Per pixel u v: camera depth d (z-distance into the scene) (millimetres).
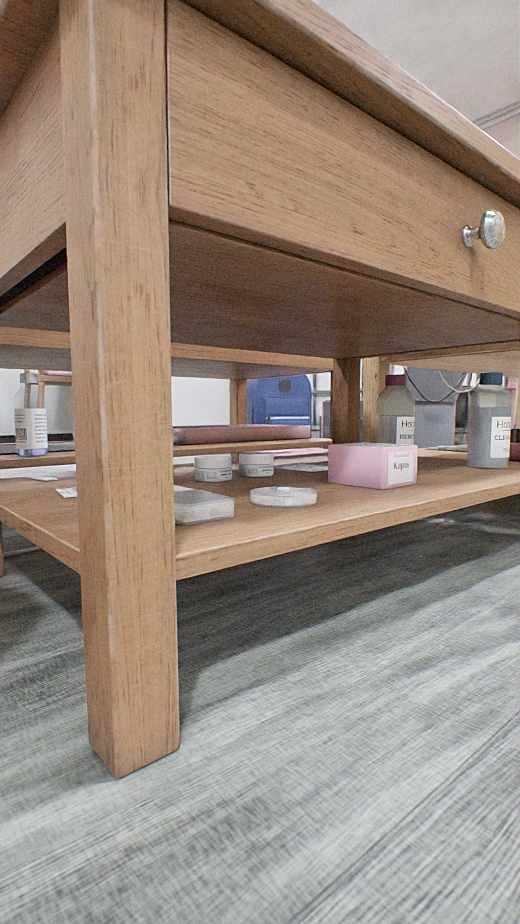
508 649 421
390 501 459
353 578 606
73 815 247
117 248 247
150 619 276
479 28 3223
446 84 3795
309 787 266
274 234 317
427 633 453
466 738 306
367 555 703
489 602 526
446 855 224
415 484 567
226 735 310
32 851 226
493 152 443
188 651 421
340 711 335
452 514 981
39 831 238
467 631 456
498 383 714
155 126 254
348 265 379
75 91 246
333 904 201
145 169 253
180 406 2843
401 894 205
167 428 273
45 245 324
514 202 528
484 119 4219
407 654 414
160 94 254
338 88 341
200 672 387
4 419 3135
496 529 854
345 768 281
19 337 794
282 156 316
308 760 287
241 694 356
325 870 217
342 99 347
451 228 451
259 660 405
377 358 1068
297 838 234
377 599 537
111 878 213
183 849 228
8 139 359
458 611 503
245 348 852
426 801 256
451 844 229
